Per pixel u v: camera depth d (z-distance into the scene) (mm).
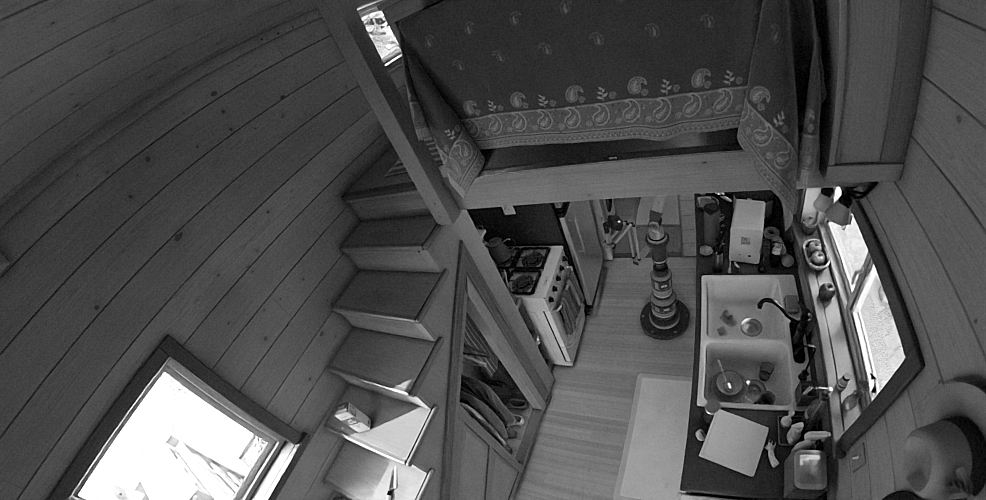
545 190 1475
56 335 790
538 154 1267
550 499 2247
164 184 1159
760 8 691
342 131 1949
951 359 484
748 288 1979
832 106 721
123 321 1006
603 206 3480
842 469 946
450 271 1807
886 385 737
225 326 1370
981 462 317
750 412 1425
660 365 2701
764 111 775
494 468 2119
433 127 1254
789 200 848
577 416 2655
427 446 1596
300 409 1654
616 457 2309
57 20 469
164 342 1124
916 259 655
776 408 1373
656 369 2690
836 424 1033
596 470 2292
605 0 837
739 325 1949
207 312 1305
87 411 844
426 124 1229
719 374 1729
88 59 649
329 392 1817
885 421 728
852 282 1197
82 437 809
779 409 1364
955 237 495
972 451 334
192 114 1244
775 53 694
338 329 1903
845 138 745
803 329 1451
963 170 455
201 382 1249
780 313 1736
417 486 1539
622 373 2782
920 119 589
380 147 2202
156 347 1107
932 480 368
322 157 1839
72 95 683
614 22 870
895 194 755
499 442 2289
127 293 1028
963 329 455
